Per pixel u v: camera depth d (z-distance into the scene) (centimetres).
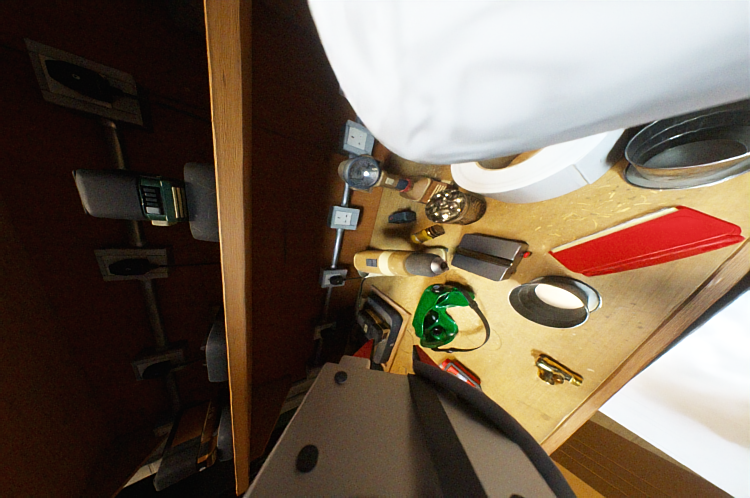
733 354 21.0
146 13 26.0
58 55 21.8
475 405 6.7
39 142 25.8
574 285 22.9
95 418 41.5
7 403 26.8
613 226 20.2
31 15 22.3
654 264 18.3
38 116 25.0
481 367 32.7
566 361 23.7
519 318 28.0
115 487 39.8
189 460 35.2
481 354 32.7
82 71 21.8
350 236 59.8
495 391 30.7
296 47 35.3
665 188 17.7
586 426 73.0
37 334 30.4
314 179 46.8
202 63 30.3
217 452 38.9
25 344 28.8
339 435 5.6
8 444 27.0
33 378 29.9
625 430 68.5
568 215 23.6
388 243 56.4
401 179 34.9
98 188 16.1
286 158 41.8
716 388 21.8
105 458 43.7
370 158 27.2
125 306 37.9
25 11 22.0
